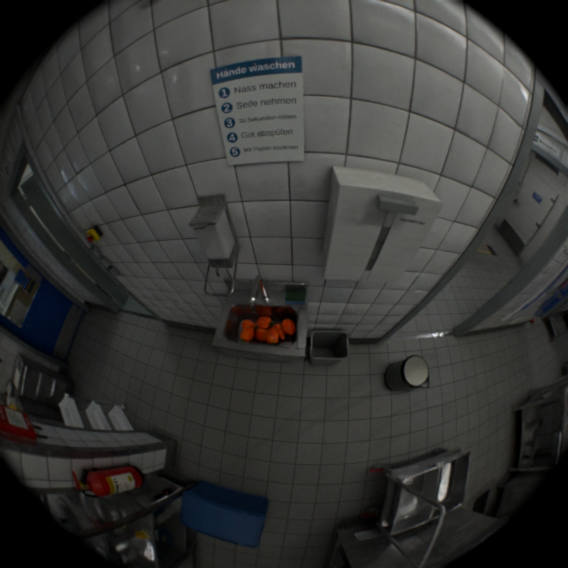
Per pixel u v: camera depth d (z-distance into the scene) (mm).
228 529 422
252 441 1117
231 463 986
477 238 478
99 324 1780
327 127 340
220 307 1201
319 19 108
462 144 257
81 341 1599
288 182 483
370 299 937
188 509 498
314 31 138
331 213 467
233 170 459
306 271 801
